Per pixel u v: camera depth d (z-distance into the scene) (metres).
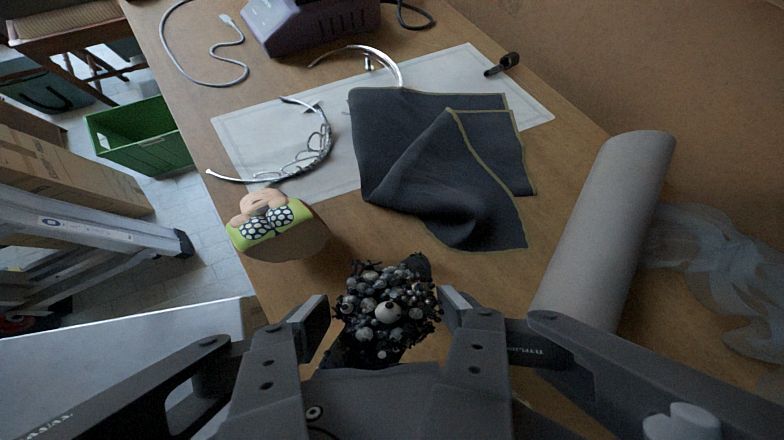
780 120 0.187
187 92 0.294
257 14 0.293
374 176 0.241
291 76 0.302
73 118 1.242
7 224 0.551
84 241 0.682
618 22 0.232
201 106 0.287
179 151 1.034
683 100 0.224
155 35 0.331
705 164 0.236
